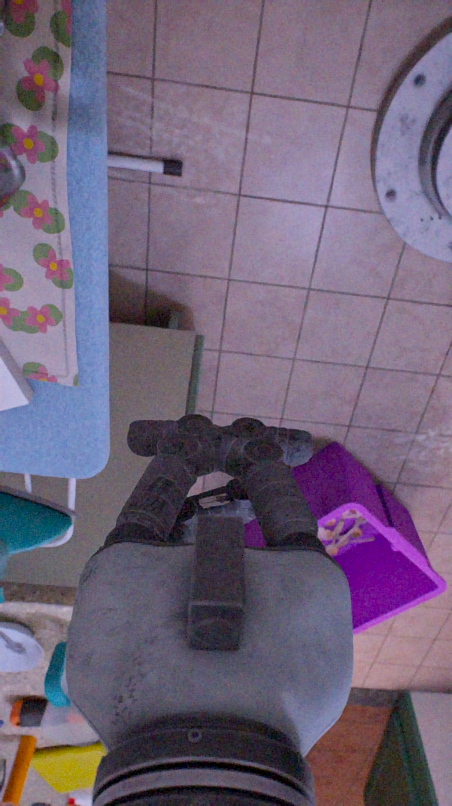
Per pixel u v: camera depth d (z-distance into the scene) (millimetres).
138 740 137
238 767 131
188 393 1102
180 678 146
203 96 1120
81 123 380
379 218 1258
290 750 141
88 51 357
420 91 1073
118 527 190
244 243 1293
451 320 1404
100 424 531
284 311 1392
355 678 2377
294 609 166
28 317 462
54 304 455
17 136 383
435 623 2146
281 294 1365
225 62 1086
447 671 2342
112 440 946
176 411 1039
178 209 1249
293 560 176
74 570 721
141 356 1189
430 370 1489
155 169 1178
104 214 424
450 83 1065
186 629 153
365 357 1467
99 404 517
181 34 1060
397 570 1698
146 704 145
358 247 1297
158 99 1124
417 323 1409
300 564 174
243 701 144
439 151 1055
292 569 173
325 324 1412
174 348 1235
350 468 1566
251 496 217
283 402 1551
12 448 546
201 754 130
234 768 131
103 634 164
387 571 1722
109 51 1077
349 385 1518
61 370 491
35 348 479
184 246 1297
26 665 702
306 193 1228
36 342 476
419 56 1060
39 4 340
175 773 128
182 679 145
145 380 1113
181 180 1213
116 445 937
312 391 1530
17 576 703
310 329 1420
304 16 1043
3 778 889
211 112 1137
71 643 168
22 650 702
